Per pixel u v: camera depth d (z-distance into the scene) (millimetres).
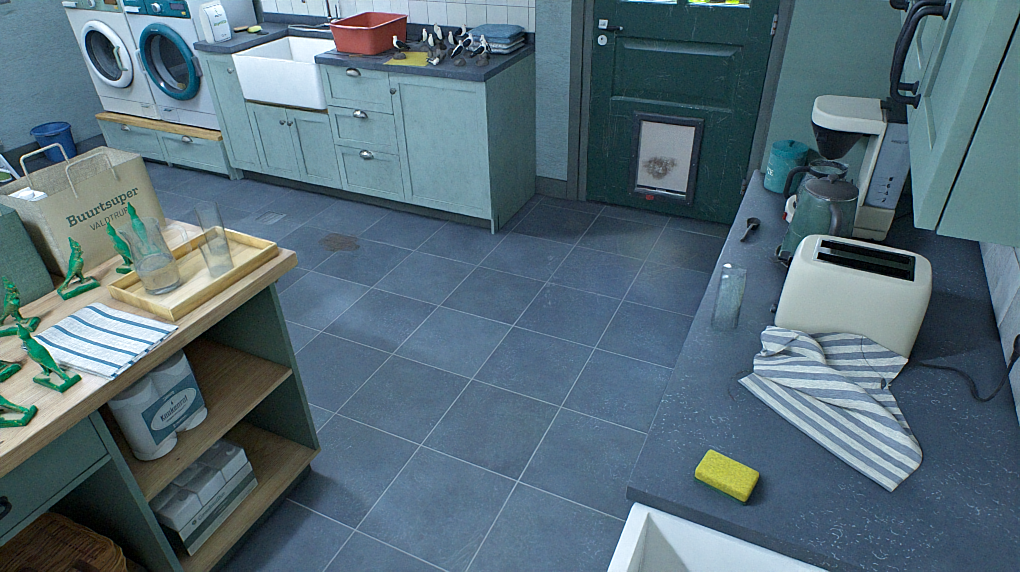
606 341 2864
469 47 3528
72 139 4899
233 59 3841
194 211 4084
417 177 3721
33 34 4735
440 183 3668
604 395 2581
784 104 1987
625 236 3636
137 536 1754
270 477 2151
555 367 2731
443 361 2788
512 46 3504
